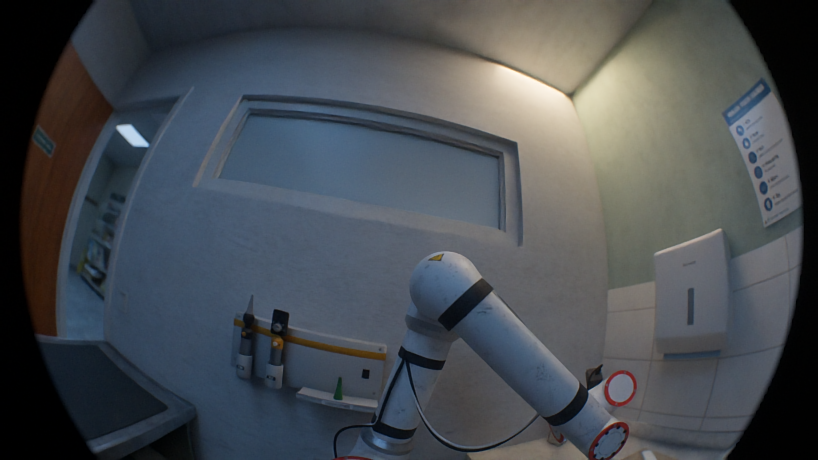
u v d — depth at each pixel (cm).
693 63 31.2
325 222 71.3
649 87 60.3
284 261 65.6
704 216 39.8
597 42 79.1
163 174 63.4
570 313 76.8
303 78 86.9
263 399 51.6
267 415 50.0
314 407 54.3
